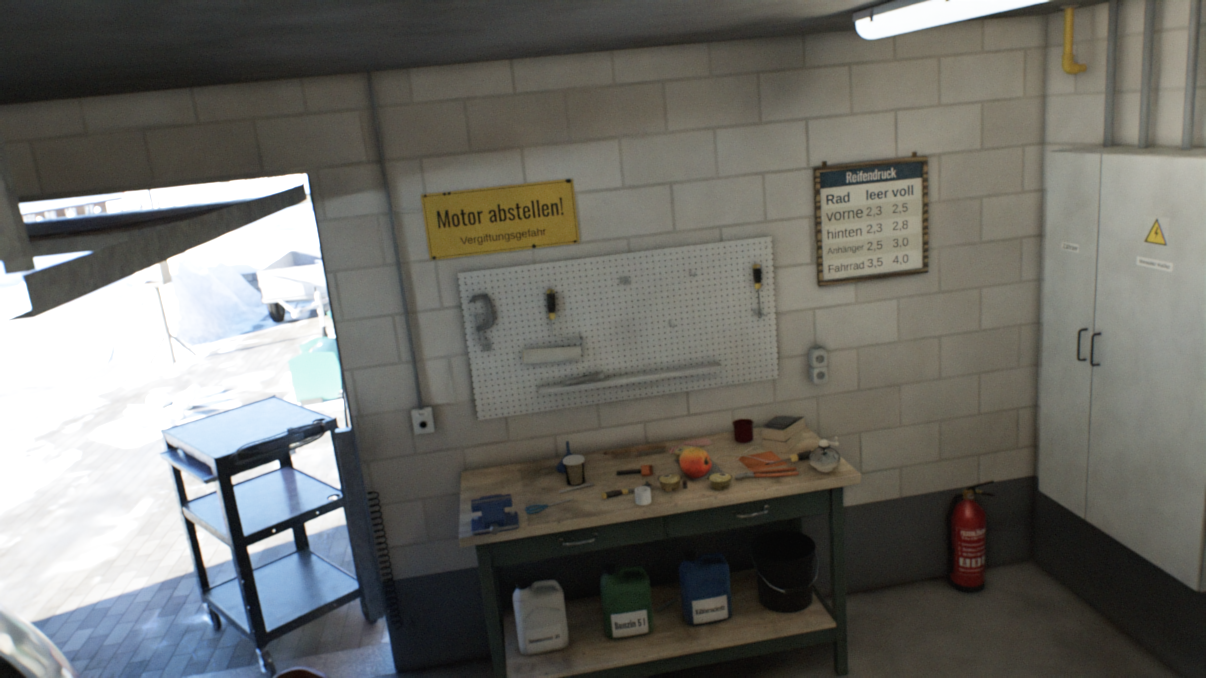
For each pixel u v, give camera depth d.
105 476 6.539
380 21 1.856
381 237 3.369
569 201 3.450
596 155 3.429
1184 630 3.264
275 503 4.061
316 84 3.205
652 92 3.407
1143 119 3.052
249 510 4.010
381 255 3.384
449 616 3.784
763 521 3.283
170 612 4.490
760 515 3.275
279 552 5.045
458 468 3.635
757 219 3.594
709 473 3.372
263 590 4.231
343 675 3.823
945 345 3.867
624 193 3.481
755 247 3.596
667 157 3.475
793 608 3.536
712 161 3.508
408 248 3.395
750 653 3.424
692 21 2.511
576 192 3.450
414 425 3.521
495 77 3.300
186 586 4.747
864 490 3.971
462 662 3.837
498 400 3.570
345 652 3.995
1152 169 2.841
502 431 3.629
